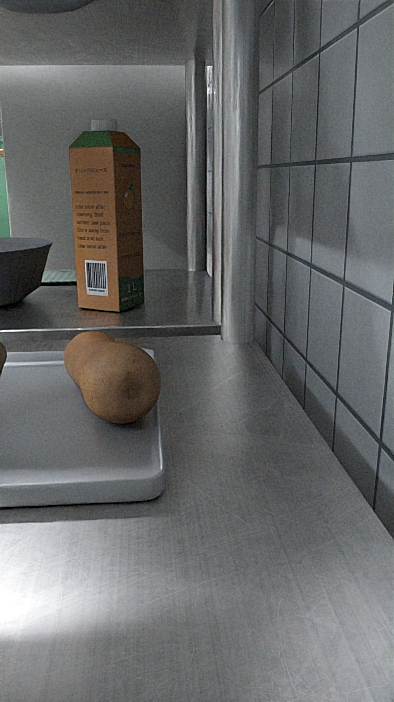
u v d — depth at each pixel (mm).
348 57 446
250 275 627
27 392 492
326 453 386
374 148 404
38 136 1119
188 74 1035
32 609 246
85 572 270
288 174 645
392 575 266
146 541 294
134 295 817
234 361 580
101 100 1110
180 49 937
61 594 256
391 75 371
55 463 370
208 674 213
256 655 222
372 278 417
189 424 433
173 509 322
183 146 1148
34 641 229
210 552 285
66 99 1104
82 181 758
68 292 933
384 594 254
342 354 486
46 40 861
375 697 202
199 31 820
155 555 283
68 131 1121
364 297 433
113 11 715
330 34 485
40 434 412
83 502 325
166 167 1156
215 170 684
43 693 205
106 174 740
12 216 1156
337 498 332
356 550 285
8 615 243
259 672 214
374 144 404
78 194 766
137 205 795
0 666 216
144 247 1197
